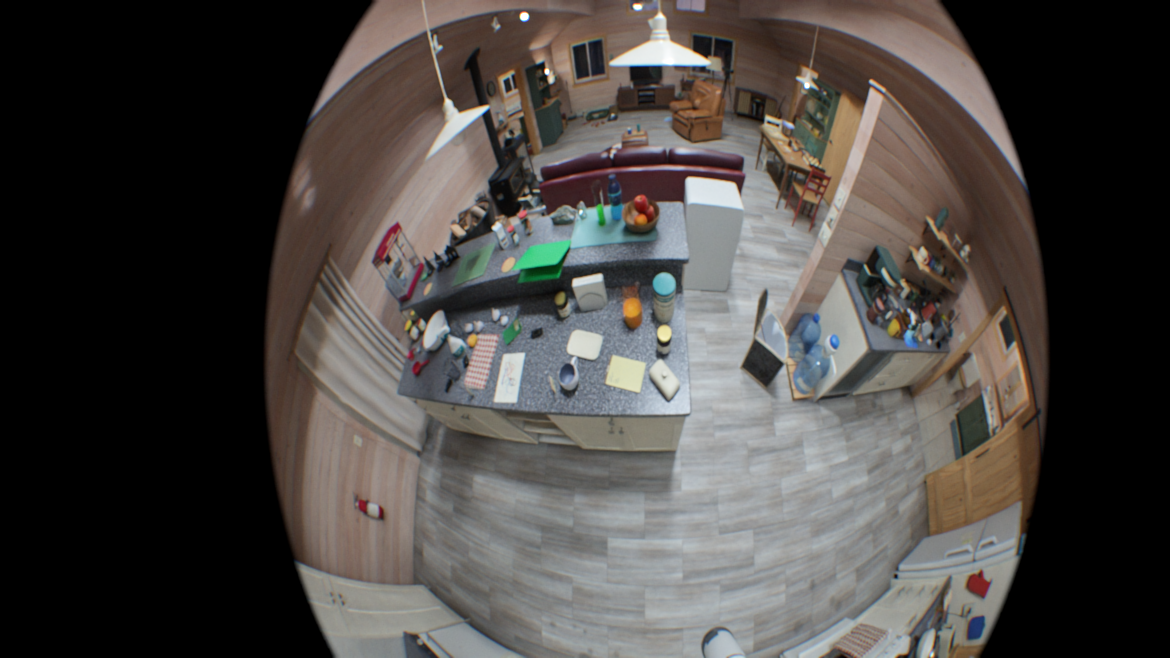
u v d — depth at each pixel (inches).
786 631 47.29
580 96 198.62
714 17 129.18
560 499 67.61
